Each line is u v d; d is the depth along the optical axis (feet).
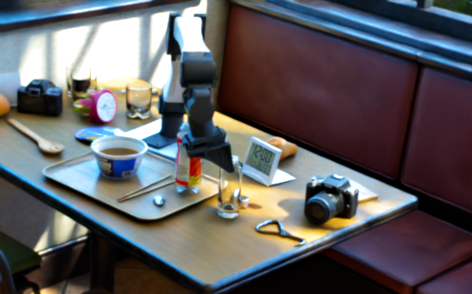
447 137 10.249
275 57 11.734
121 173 8.598
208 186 8.623
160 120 9.834
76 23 10.762
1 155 8.979
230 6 12.165
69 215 8.153
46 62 10.652
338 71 11.127
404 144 10.675
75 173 8.695
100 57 11.129
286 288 10.466
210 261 7.457
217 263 7.436
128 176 8.664
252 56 11.963
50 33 10.572
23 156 8.989
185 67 7.656
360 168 11.404
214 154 7.864
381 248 9.798
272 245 7.748
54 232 11.465
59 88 9.937
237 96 12.275
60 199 8.250
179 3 11.688
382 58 10.683
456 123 10.145
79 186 8.462
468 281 9.298
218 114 10.262
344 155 11.221
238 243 7.742
